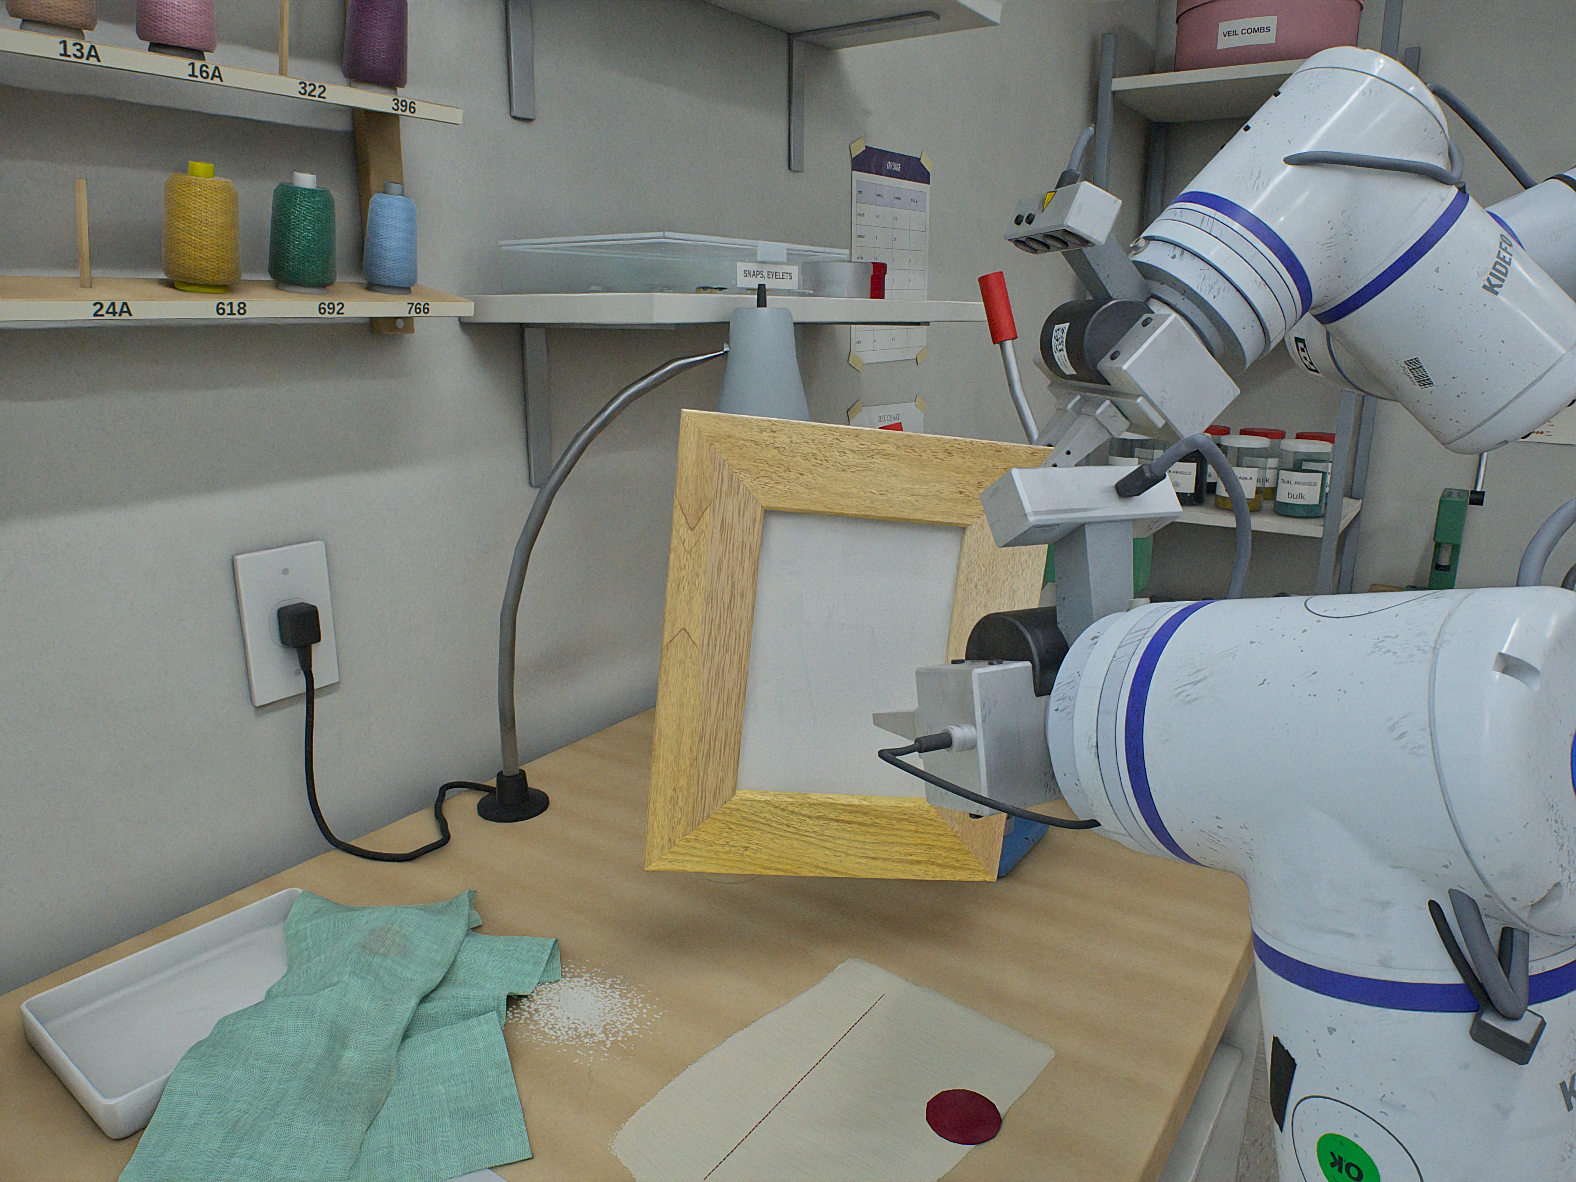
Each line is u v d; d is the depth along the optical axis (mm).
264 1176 486
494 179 884
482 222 881
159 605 707
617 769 960
